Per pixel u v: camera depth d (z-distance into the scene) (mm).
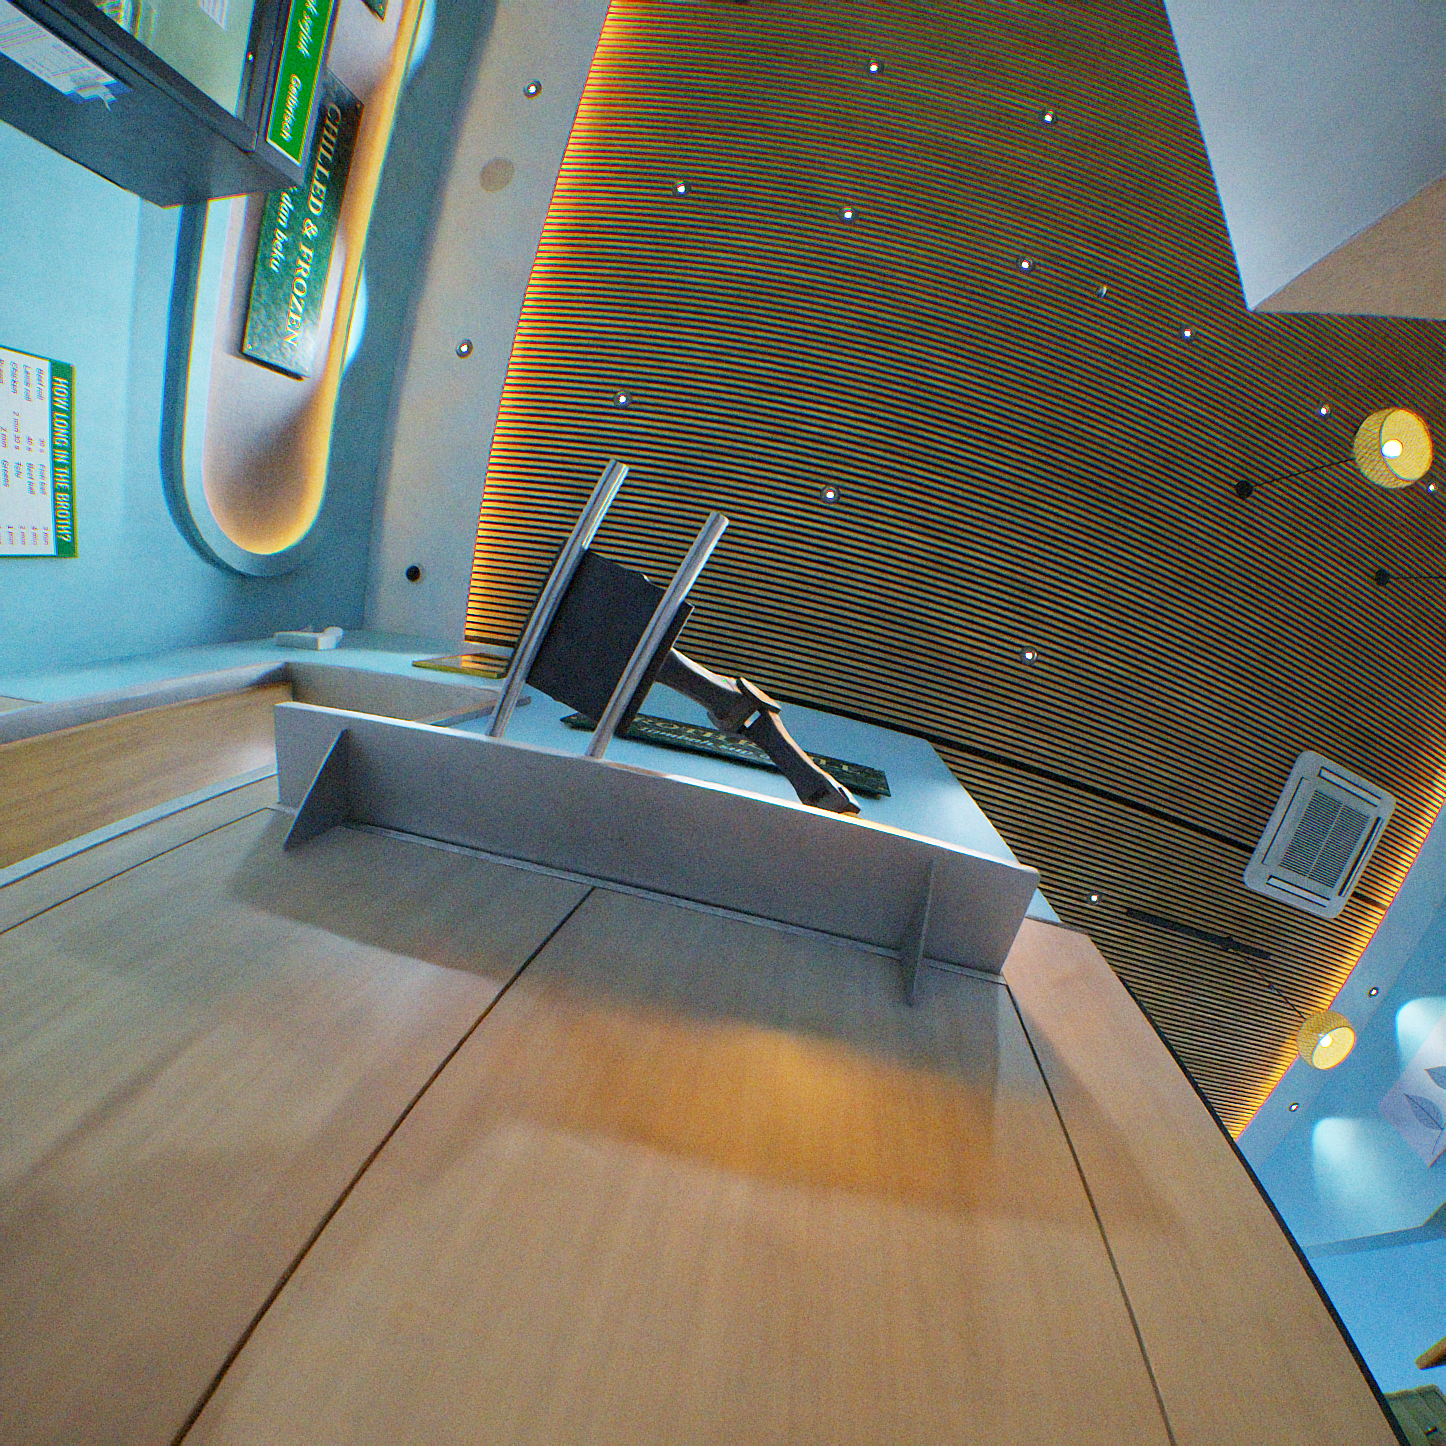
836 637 2988
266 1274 266
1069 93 1501
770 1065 582
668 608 687
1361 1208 3509
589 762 750
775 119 1653
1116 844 3458
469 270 1936
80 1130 273
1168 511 2557
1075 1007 851
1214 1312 421
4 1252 189
